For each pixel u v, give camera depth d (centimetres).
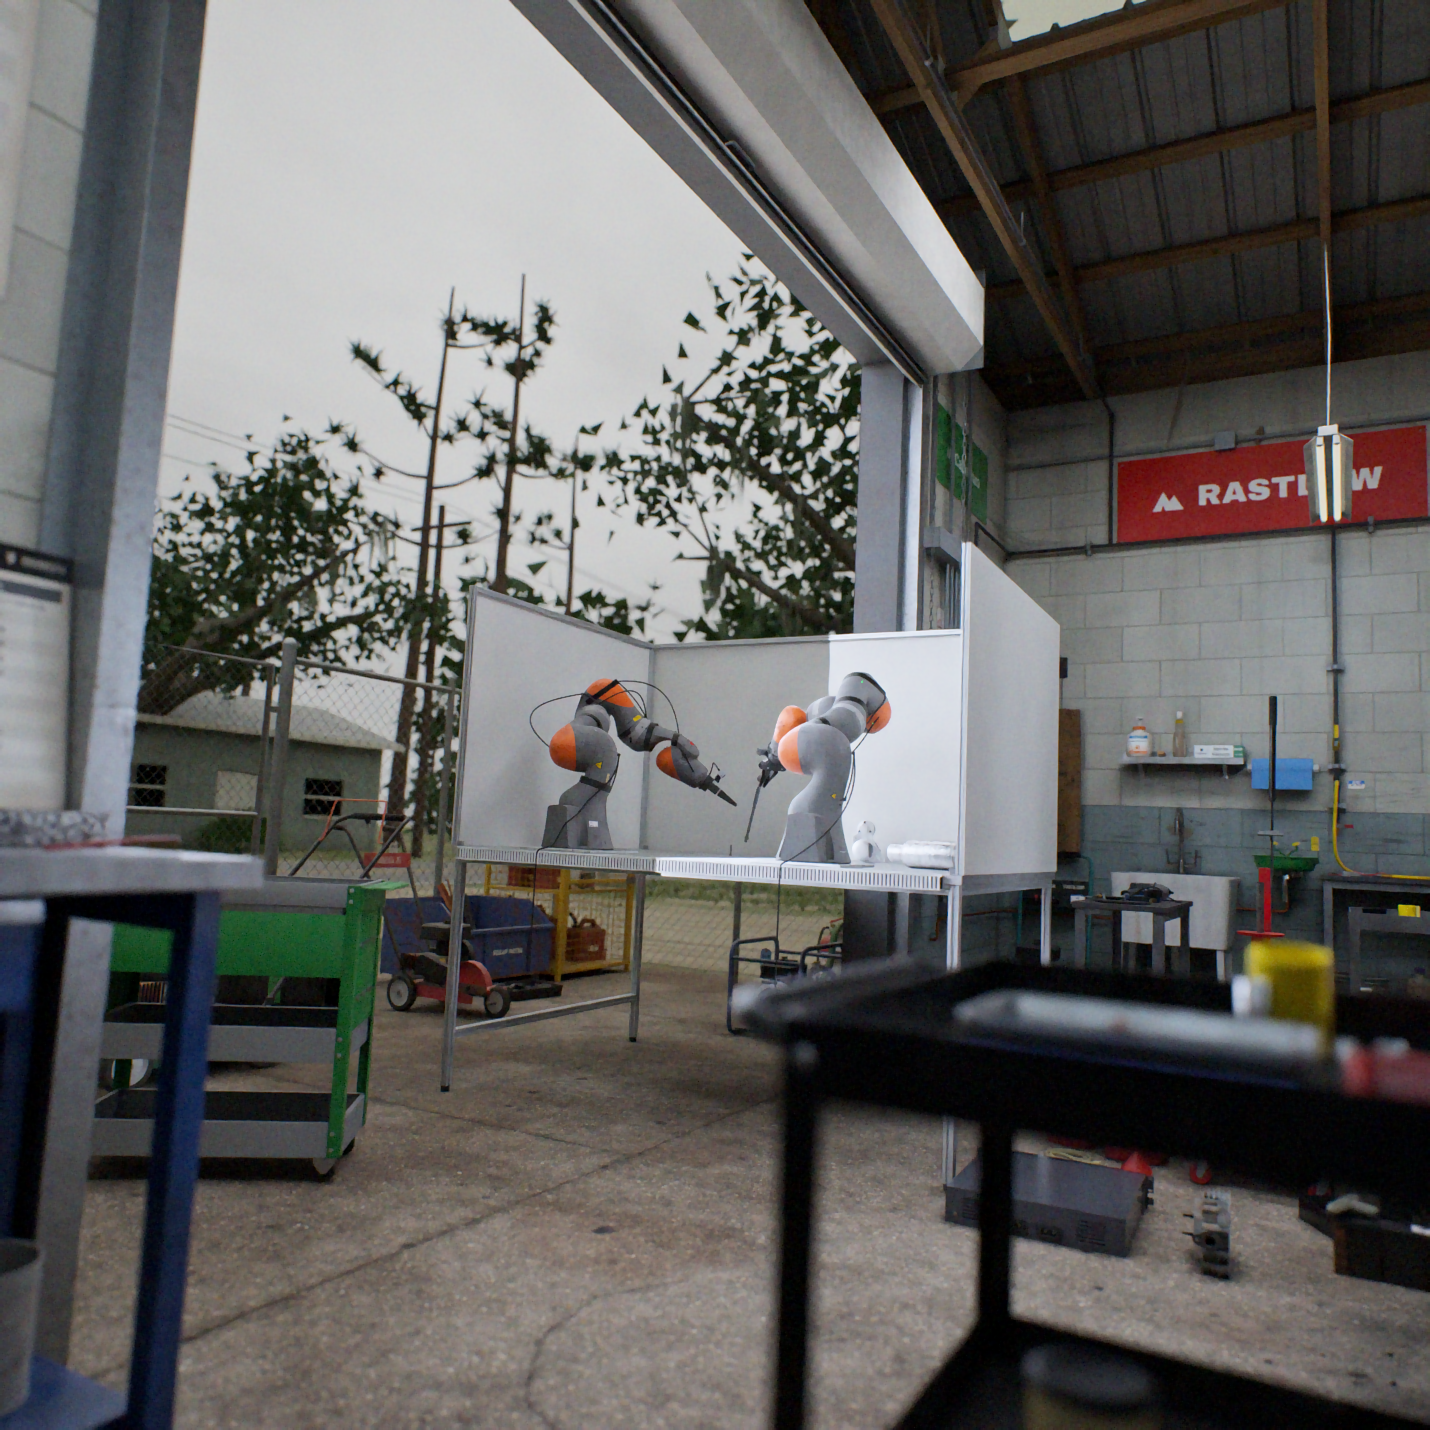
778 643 495.6
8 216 166.2
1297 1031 82.5
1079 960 391.7
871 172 382.0
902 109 528.2
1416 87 470.8
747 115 332.3
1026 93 512.8
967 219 583.1
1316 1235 284.6
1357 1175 54.7
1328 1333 225.7
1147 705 611.4
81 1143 164.6
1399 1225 194.5
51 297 172.2
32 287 169.7
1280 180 526.8
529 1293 227.2
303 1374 190.1
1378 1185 54.2
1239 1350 216.0
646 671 523.1
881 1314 224.9
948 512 567.9
